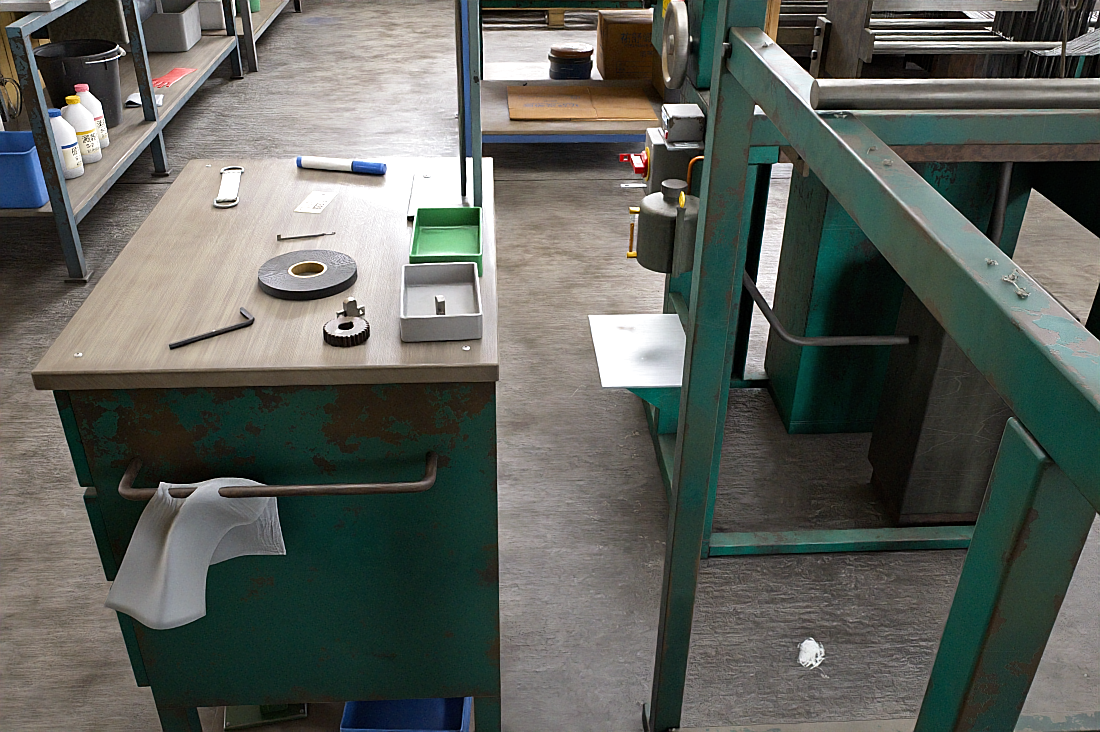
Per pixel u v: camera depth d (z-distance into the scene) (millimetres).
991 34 1268
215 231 1272
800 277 2188
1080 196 1853
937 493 1951
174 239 1249
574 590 1853
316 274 1168
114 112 3512
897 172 620
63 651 1709
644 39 4339
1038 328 446
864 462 2212
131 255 1206
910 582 1885
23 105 3741
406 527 1114
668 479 2071
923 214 561
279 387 1011
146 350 1011
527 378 2499
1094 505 396
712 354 1163
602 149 4027
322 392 1017
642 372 1740
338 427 1040
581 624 1780
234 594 1150
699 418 1208
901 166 629
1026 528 448
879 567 1919
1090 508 444
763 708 1625
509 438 2273
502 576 1883
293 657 1208
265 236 1261
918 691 1660
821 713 1618
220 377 987
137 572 1018
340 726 1366
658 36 2059
